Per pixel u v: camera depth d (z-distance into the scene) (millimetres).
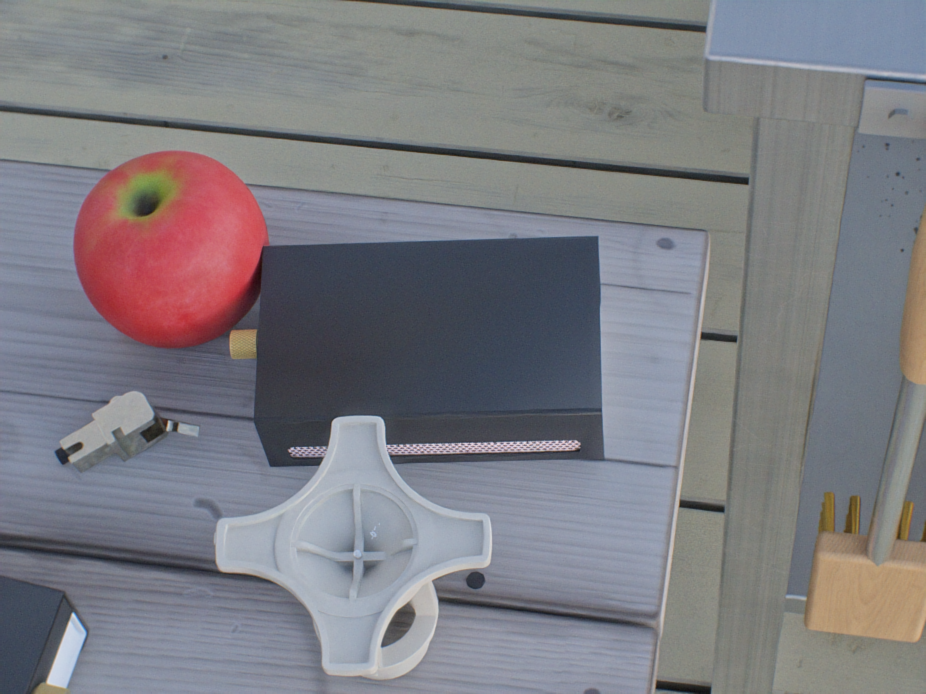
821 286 998
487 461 798
